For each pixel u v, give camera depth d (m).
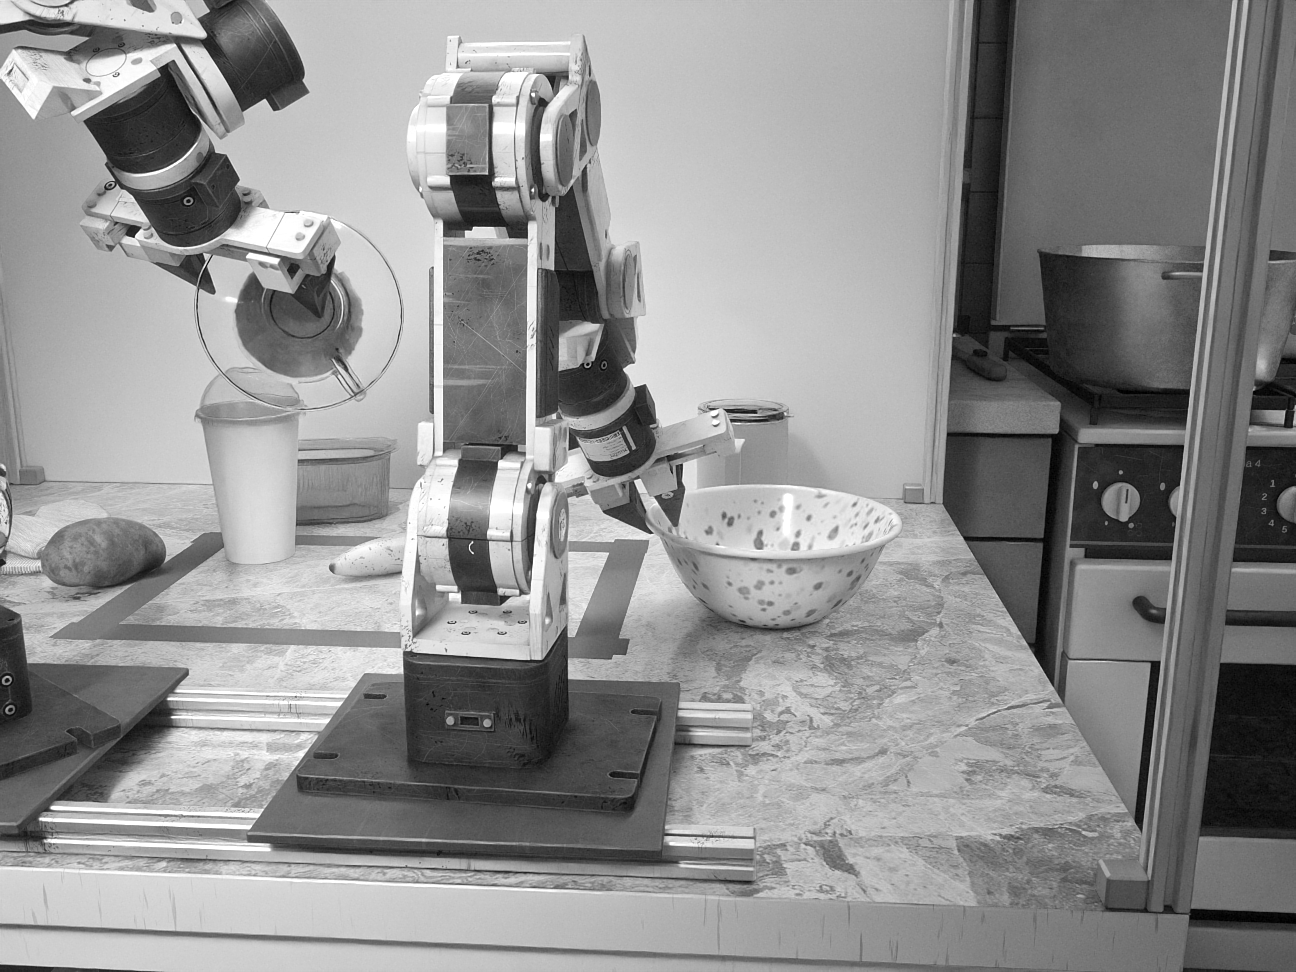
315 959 0.659
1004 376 1.551
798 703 0.845
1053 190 1.888
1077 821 0.694
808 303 1.322
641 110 1.287
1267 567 1.441
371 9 1.282
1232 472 0.555
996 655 0.929
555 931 0.634
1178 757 0.589
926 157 1.279
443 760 0.681
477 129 0.628
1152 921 0.610
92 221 0.799
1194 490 0.559
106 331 1.382
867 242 1.303
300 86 0.738
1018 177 1.888
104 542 1.054
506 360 0.674
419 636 0.681
